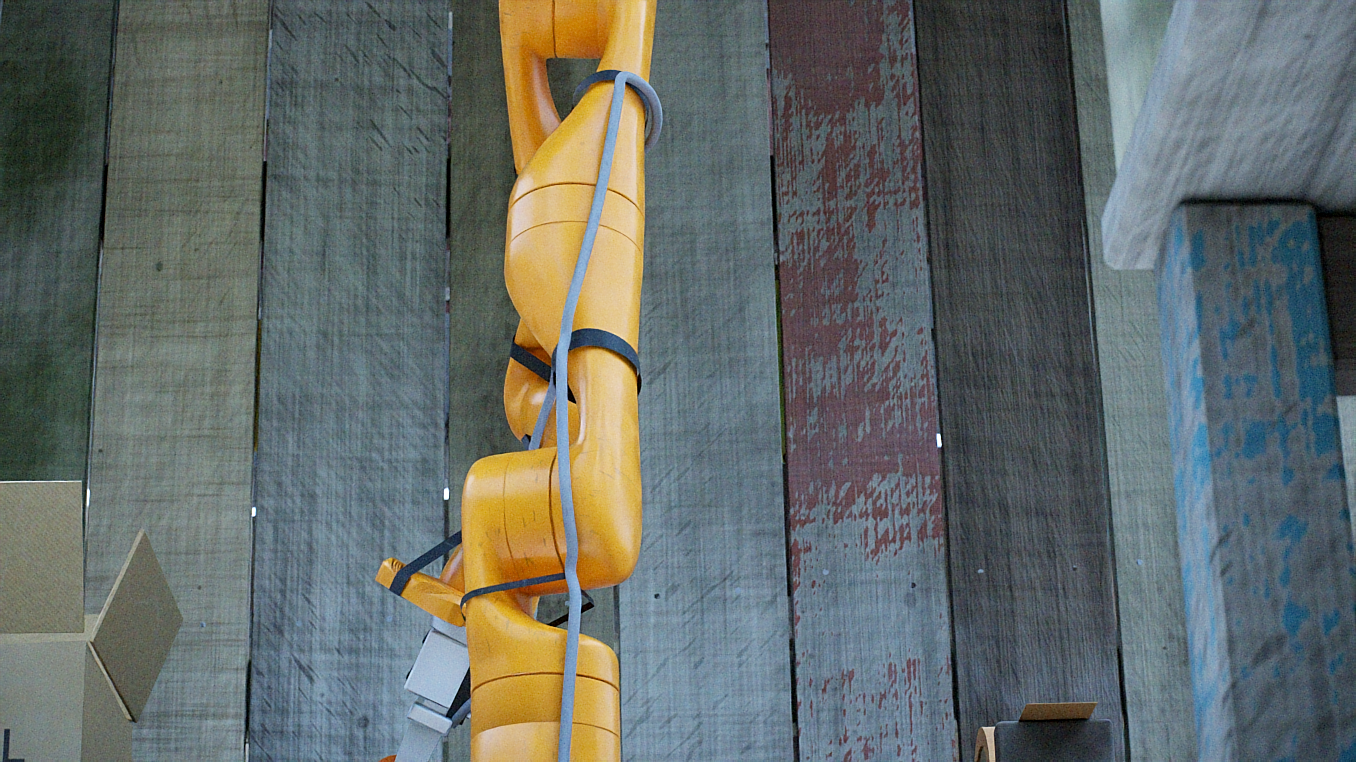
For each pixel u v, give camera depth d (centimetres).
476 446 269.9
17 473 267.7
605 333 187.5
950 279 277.4
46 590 218.6
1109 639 264.0
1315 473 103.1
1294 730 99.4
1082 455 270.8
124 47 285.0
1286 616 101.0
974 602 265.1
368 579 264.7
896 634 263.8
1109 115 284.5
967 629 264.1
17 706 216.8
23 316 273.7
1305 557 101.8
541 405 214.0
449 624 214.3
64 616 218.6
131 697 235.4
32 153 280.3
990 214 280.1
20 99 282.5
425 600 210.1
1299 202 107.5
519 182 195.3
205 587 264.0
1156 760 259.7
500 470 183.1
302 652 261.9
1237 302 105.5
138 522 266.2
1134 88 113.3
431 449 269.6
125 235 277.2
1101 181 281.7
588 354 186.4
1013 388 273.2
